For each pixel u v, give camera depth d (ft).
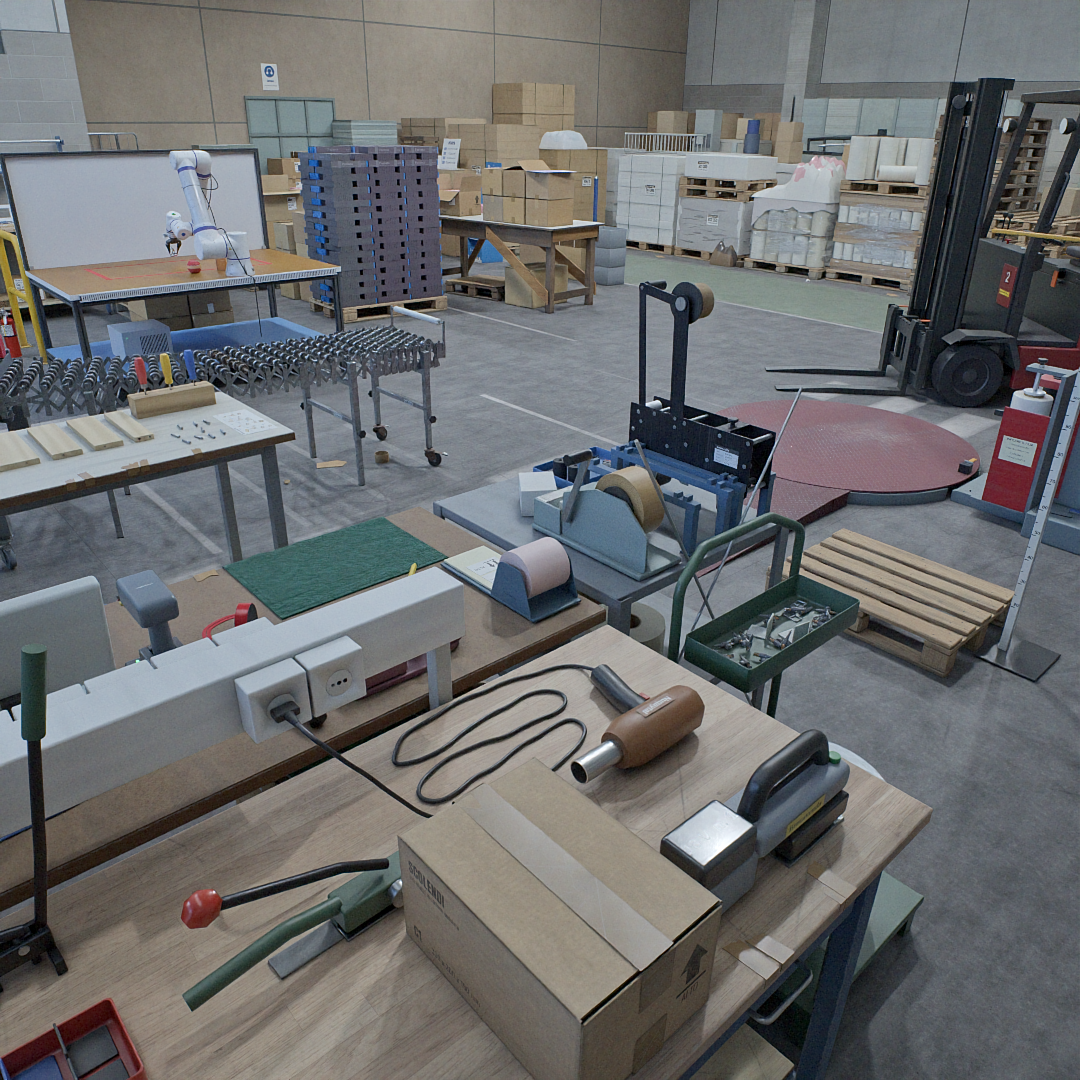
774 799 3.671
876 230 34.575
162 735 3.560
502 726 4.581
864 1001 6.309
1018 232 9.120
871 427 17.794
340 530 6.677
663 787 4.174
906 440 17.087
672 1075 2.905
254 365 13.552
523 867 3.020
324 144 41.903
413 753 4.372
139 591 4.660
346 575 6.047
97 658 4.326
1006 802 8.225
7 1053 2.784
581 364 23.052
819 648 10.656
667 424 7.061
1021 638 10.848
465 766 4.290
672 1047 2.979
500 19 45.990
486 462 16.307
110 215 20.889
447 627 4.480
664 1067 2.913
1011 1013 6.217
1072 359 19.304
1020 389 21.631
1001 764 8.725
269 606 5.645
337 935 3.362
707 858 3.261
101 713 3.427
